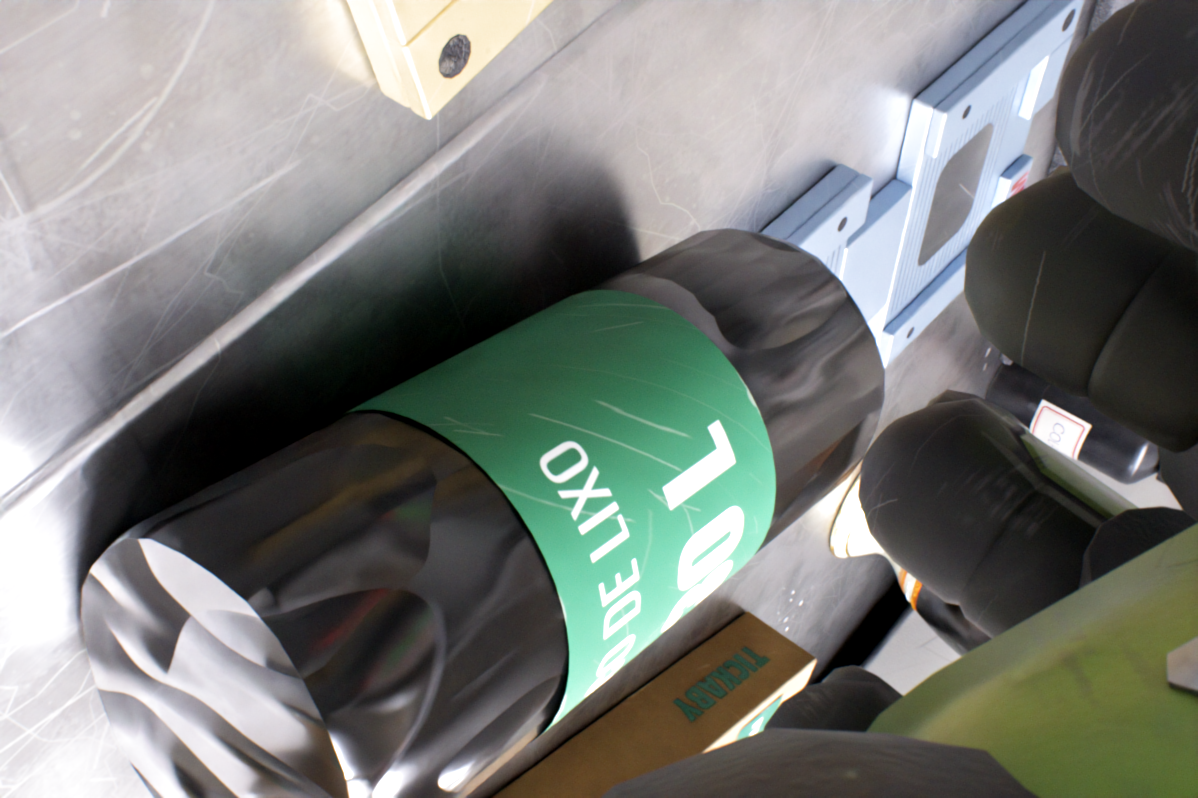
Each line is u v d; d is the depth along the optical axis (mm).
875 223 407
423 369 273
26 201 183
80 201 189
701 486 250
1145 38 82
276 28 201
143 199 198
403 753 202
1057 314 98
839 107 365
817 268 294
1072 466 109
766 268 288
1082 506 105
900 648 663
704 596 268
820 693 111
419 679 204
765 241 298
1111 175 84
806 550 546
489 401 237
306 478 217
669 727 457
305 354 242
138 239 200
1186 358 94
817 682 670
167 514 212
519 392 240
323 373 249
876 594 676
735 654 497
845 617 650
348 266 240
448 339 275
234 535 204
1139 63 81
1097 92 83
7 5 168
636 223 311
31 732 237
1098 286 96
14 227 184
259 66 202
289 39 204
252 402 238
